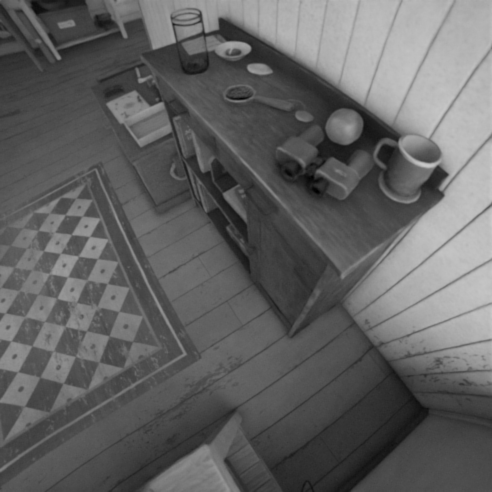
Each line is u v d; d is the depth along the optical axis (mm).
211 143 745
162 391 1135
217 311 1306
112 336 1245
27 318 1279
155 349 1220
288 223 588
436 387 914
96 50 2616
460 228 543
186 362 1194
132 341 1235
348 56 552
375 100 562
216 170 1070
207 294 1345
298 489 955
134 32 2796
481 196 466
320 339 1238
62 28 2424
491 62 357
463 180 482
